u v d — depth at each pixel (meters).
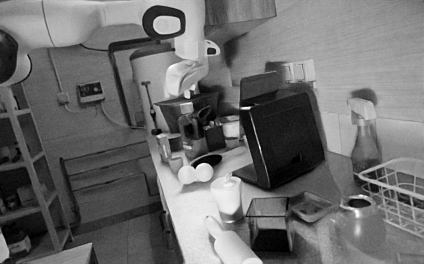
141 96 2.281
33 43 0.639
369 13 0.752
